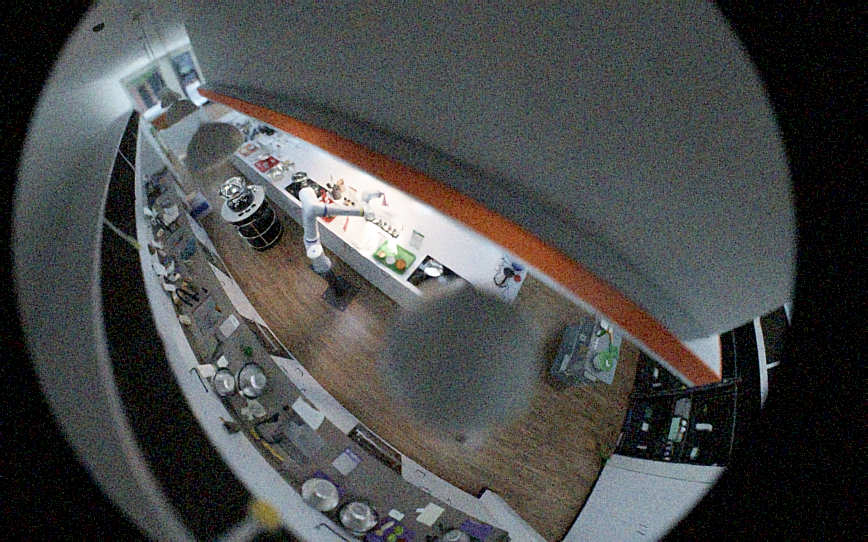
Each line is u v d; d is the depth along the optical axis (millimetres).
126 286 605
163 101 1943
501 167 962
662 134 412
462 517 996
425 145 1160
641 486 818
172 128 4098
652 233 618
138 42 1244
